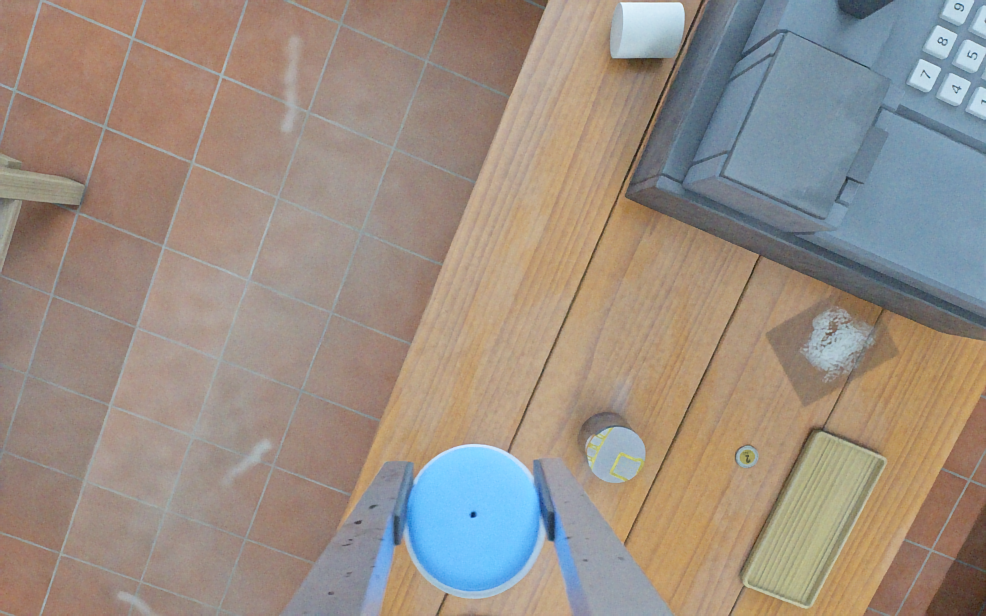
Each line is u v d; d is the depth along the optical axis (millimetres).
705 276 555
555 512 135
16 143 1399
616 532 589
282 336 1480
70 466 1514
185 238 1440
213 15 1370
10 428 1497
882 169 411
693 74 465
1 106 1387
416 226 1449
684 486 584
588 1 518
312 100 1401
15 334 1463
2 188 1180
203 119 1402
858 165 375
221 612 1581
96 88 1386
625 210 544
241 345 1480
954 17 394
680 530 590
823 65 364
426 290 1472
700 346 564
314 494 1540
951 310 462
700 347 564
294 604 99
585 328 559
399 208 1442
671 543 592
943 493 1582
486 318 555
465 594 159
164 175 1418
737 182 376
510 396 567
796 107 367
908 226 417
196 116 1400
